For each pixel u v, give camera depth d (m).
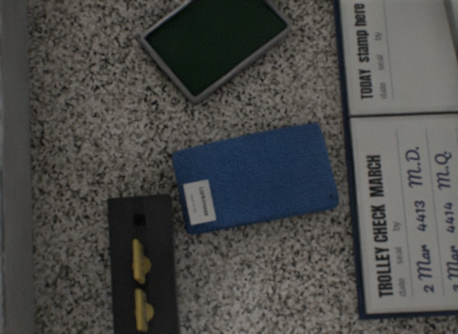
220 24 0.609
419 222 0.574
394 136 0.589
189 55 0.603
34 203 0.583
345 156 0.596
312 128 0.578
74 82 0.606
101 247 0.576
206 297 0.569
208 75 0.599
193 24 0.609
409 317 0.567
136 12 0.620
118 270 0.539
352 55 0.603
